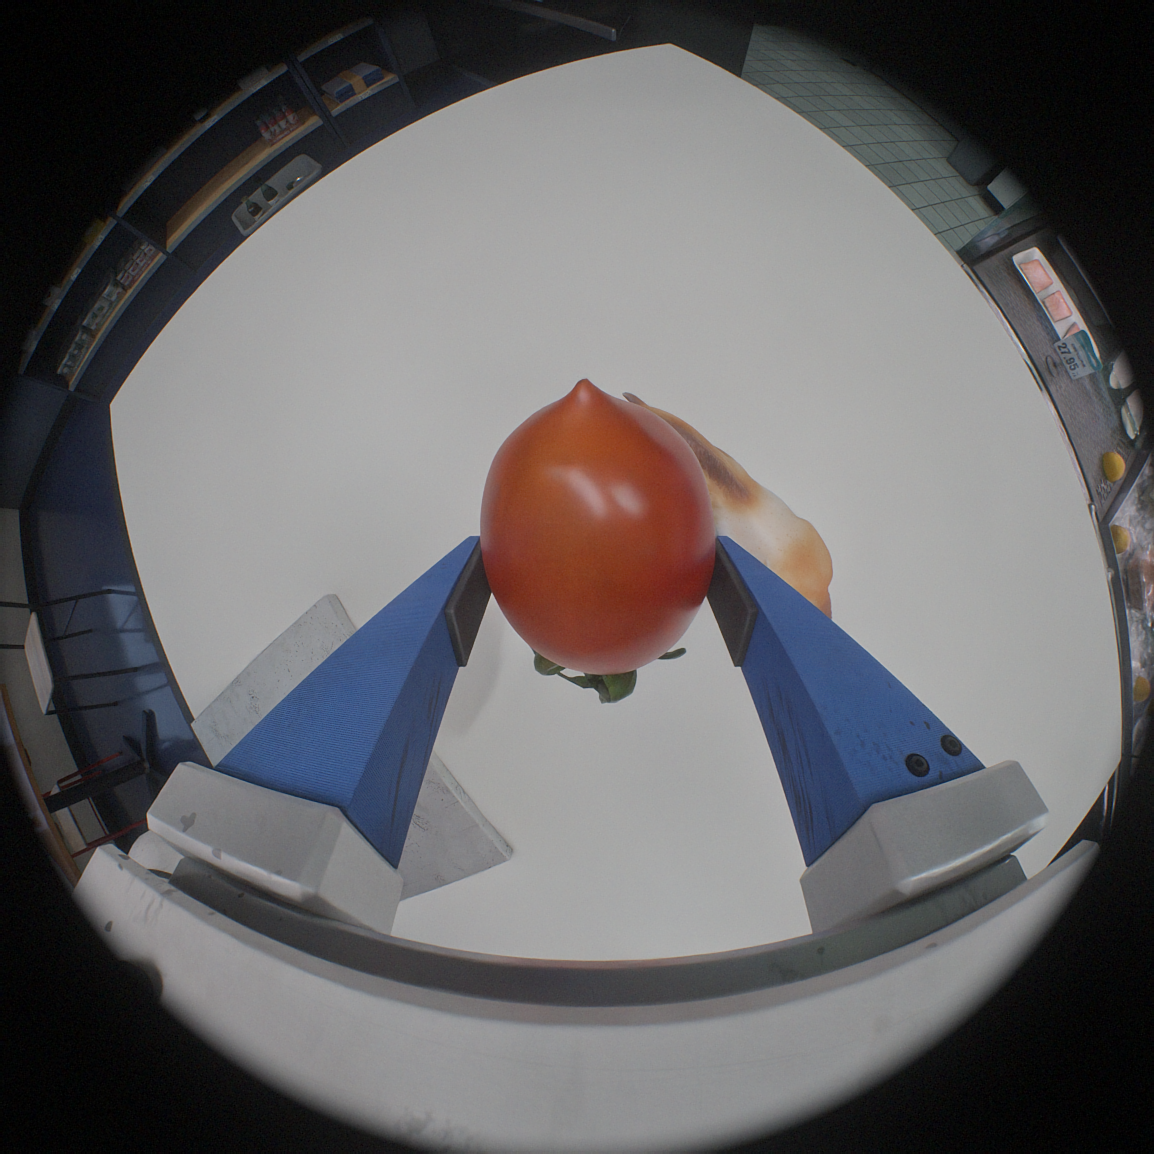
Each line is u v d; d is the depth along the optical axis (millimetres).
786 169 345
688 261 356
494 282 369
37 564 1320
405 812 53
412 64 992
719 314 355
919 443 341
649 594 74
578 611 75
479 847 353
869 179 336
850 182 339
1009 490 330
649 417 77
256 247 394
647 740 361
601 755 363
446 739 372
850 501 348
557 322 365
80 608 1256
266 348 388
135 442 408
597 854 364
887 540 345
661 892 359
